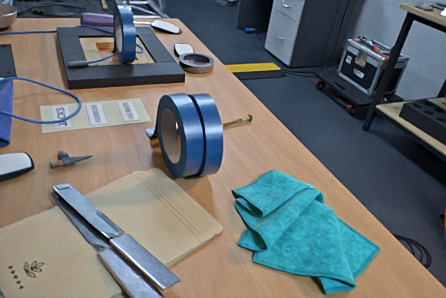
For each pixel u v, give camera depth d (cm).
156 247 36.9
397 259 40.3
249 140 56.0
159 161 49.2
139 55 74.0
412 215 186.0
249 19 397.9
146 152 50.4
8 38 76.2
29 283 31.9
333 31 321.4
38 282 32.1
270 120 61.7
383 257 40.3
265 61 332.6
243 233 40.7
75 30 79.5
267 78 302.5
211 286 34.8
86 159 47.7
